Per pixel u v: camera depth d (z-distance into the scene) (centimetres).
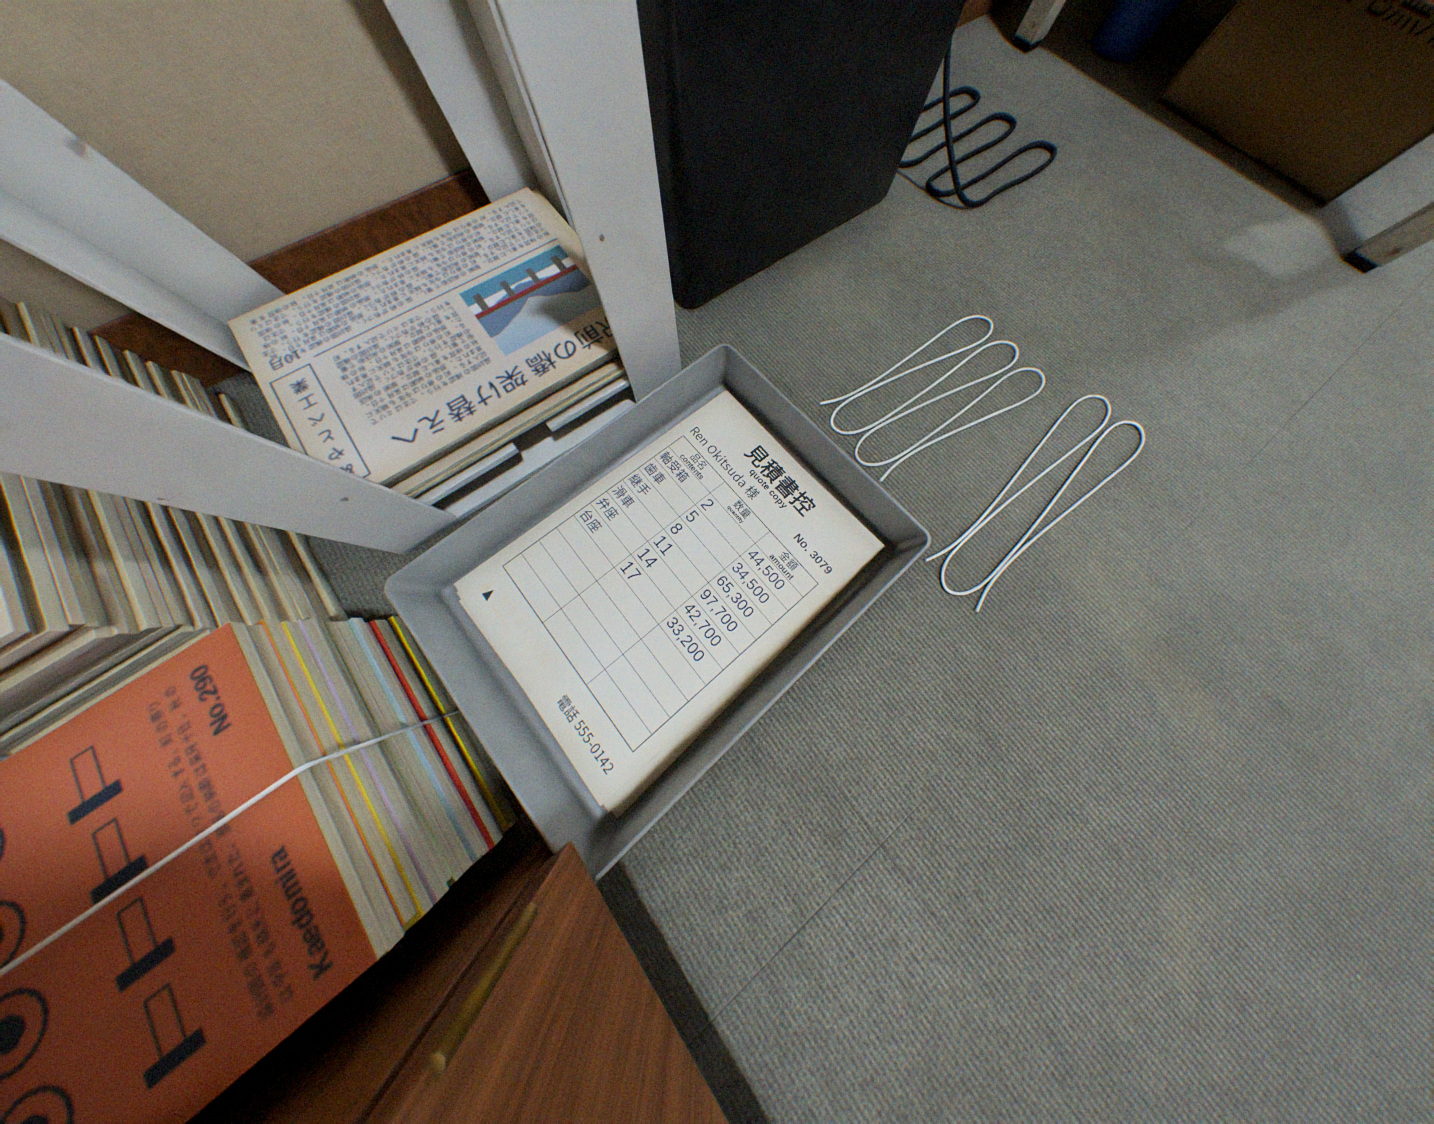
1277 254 39.3
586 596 26.8
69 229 20.1
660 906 22.5
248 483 17.1
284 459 17.3
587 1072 12.4
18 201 18.6
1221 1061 21.2
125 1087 12.8
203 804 15.1
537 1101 10.7
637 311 23.3
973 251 38.3
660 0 17.5
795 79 23.8
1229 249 39.3
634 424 28.0
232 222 25.8
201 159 23.2
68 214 19.8
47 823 14.8
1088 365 34.6
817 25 22.1
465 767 22.5
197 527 22.2
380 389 24.8
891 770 24.9
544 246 28.7
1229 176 42.6
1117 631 27.9
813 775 24.7
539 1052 11.5
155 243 22.1
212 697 16.2
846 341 34.7
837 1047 21.0
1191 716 26.3
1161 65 48.3
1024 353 34.8
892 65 27.3
